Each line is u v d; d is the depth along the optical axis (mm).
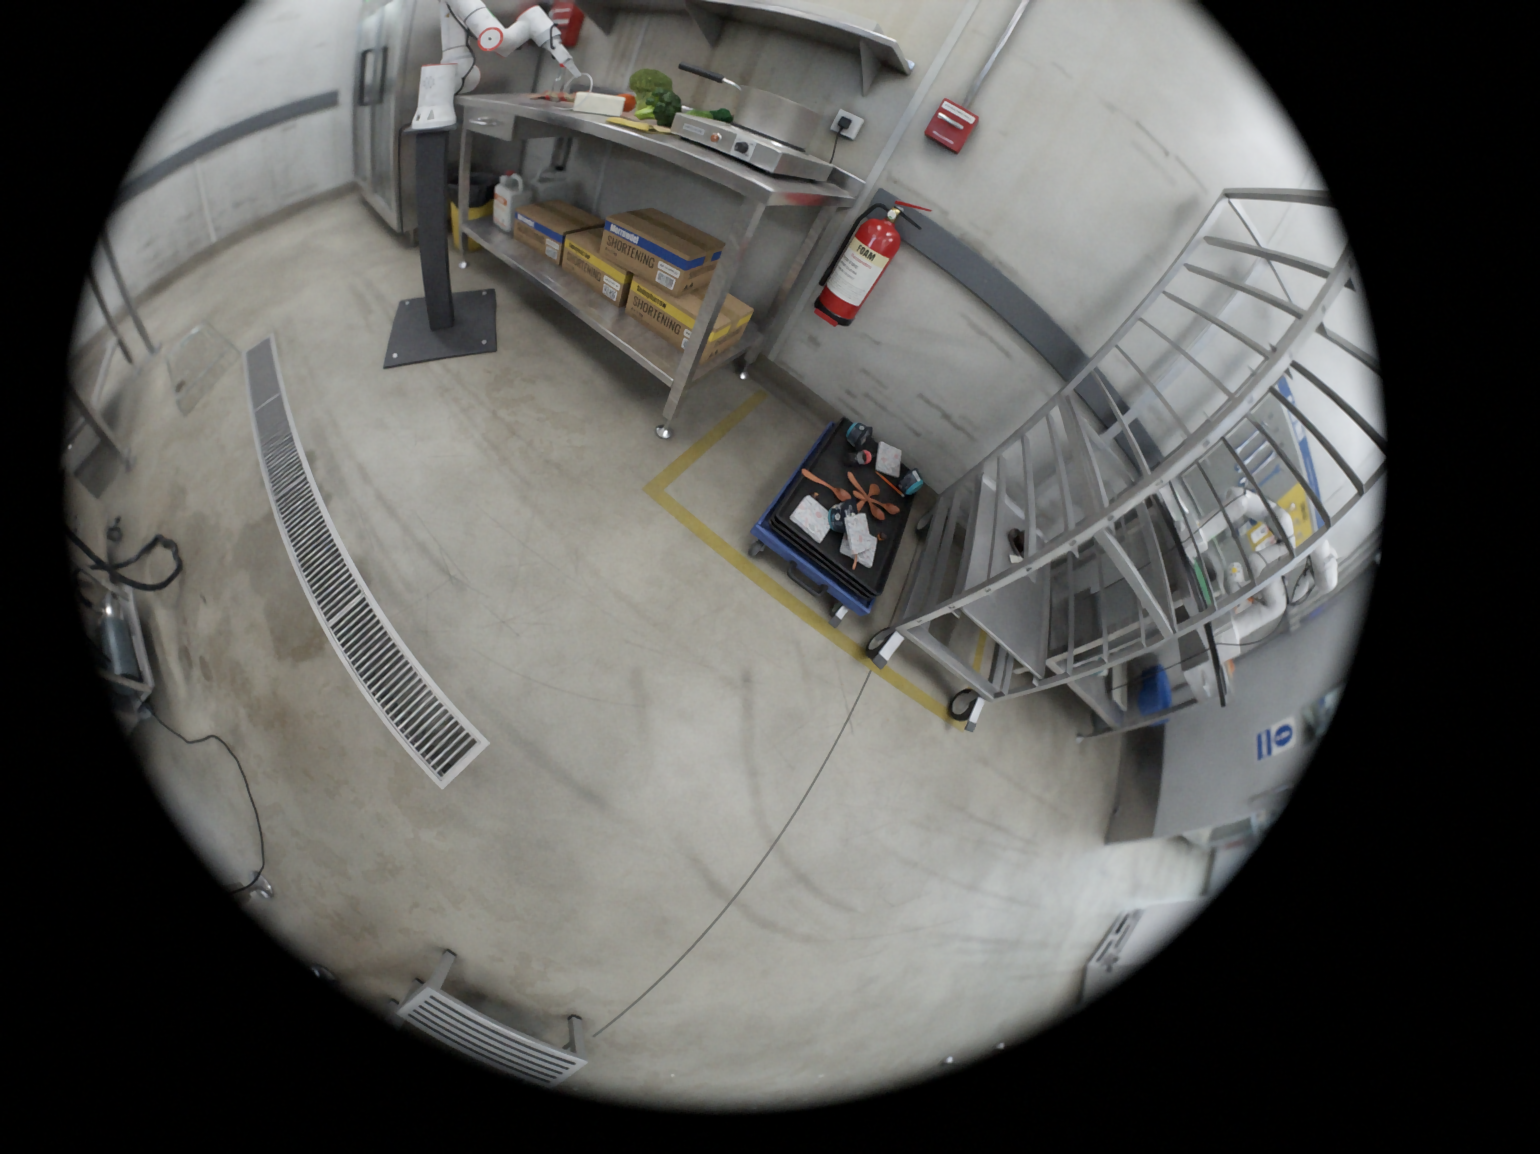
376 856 312
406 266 1449
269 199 1091
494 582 881
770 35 816
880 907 556
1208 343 514
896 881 622
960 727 1019
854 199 1068
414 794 475
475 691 701
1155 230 531
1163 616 463
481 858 443
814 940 471
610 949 372
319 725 445
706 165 698
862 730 945
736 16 745
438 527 896
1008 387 1136
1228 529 643
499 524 977
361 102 886
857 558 1091
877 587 1054
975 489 1223
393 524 840
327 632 590
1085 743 1071
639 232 1097
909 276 1147
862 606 1053
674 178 1384
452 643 745
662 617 994
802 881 607
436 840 424
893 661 1121
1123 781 894
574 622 903
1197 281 495
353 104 1050
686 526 1188
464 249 1503
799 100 951
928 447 1457
